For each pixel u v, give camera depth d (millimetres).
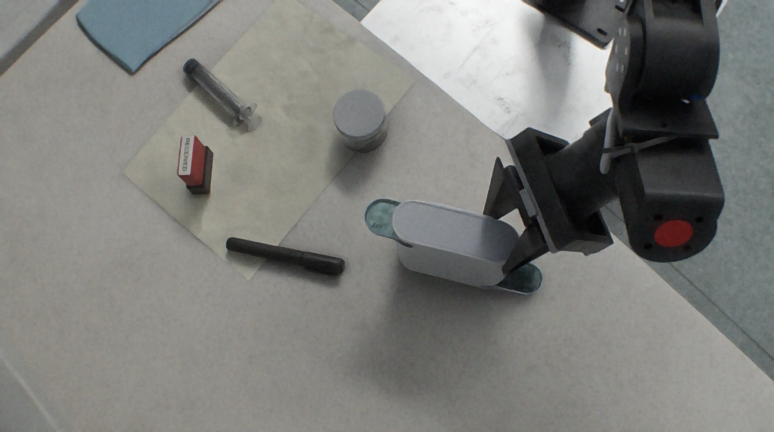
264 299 740
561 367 704
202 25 832
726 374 690
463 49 905
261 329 731
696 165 433
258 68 810
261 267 749
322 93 796
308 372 717
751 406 679
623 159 468
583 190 514
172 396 718
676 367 696
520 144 542
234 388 717
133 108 808
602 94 878
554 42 901
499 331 717
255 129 790
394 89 792
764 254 1615
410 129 780
